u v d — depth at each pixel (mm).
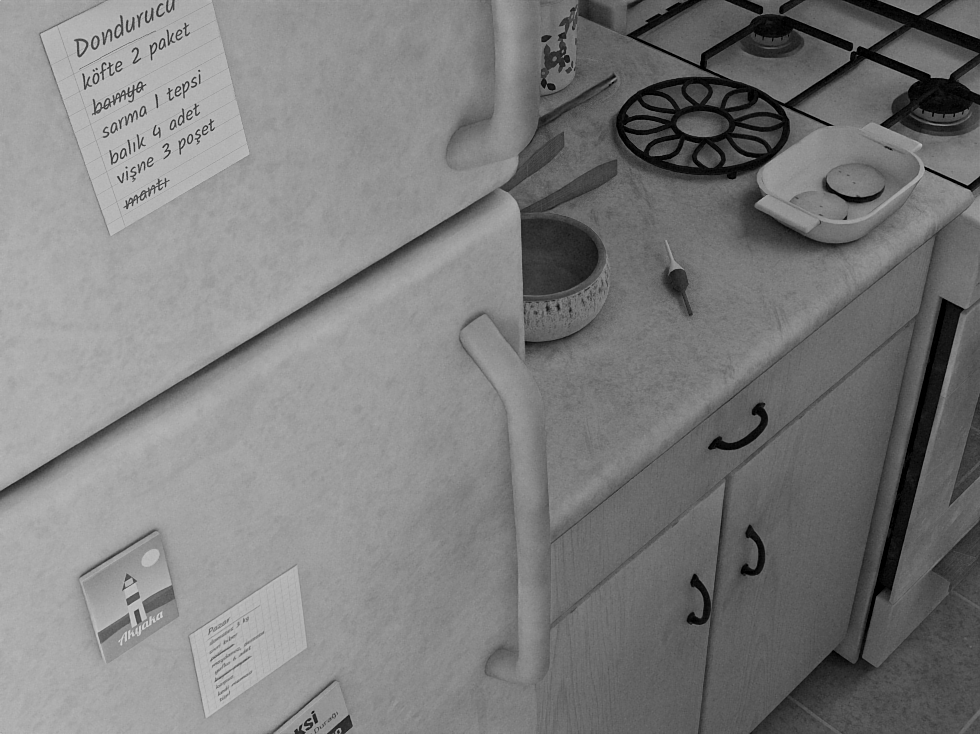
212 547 755
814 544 1717
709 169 1471
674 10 1807
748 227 1419
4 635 674
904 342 1605
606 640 1405
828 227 1363
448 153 736
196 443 707
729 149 1521
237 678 829
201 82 599
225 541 761
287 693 876
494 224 800
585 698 1438
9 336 592
